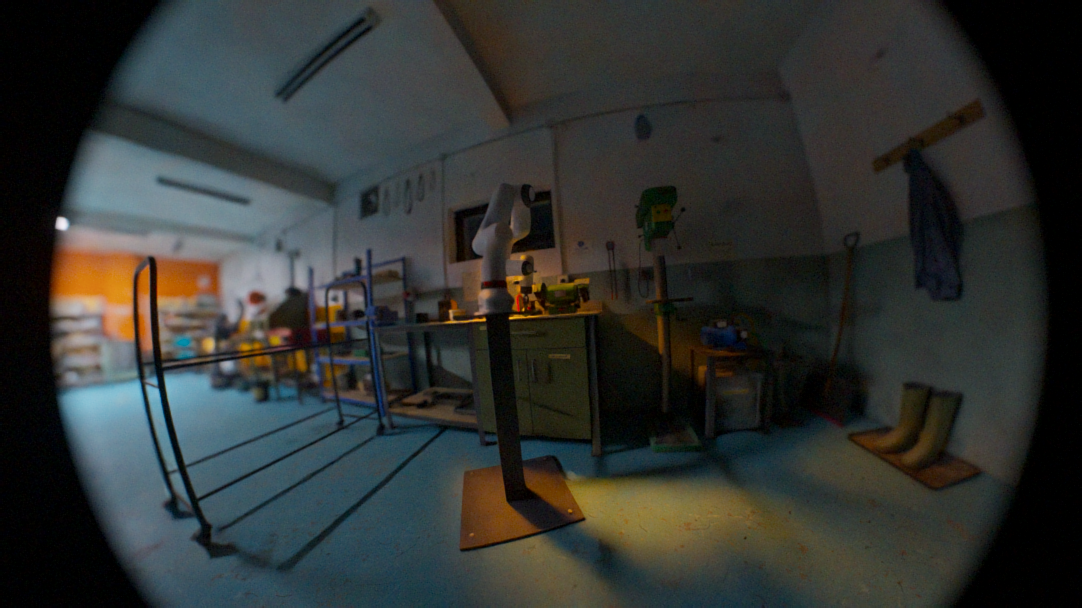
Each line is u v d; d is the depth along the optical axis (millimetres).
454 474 1211
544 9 1149
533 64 1593
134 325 515
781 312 1563
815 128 1270
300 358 3099
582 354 1319
